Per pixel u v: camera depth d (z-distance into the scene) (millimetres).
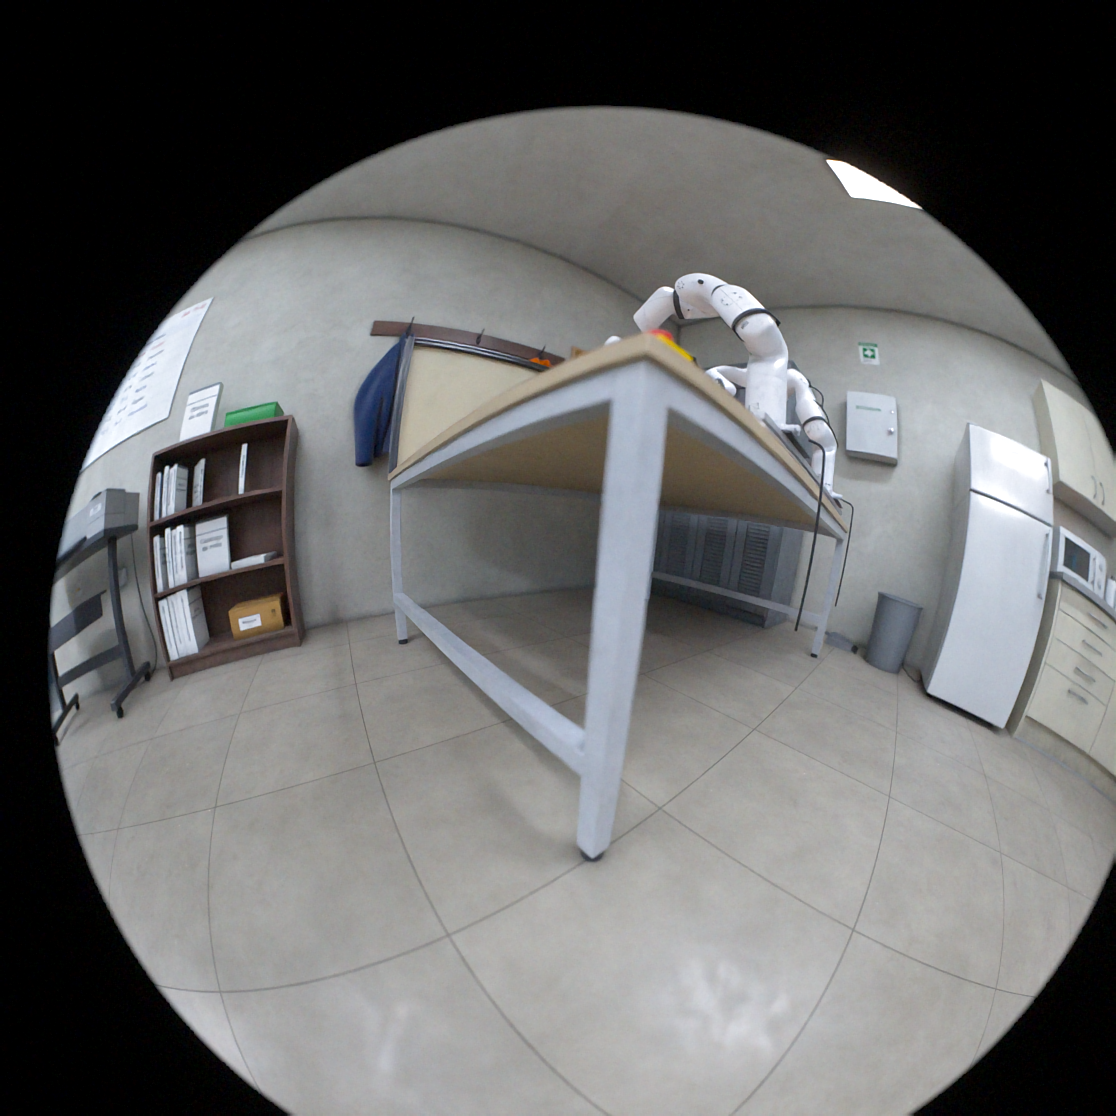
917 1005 136
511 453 723
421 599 1778
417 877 413
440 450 604
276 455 905
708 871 484
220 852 271
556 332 1572
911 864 413
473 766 685
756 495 967
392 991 228
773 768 748
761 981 286
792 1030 198
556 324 1539
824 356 1419
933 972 175
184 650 694
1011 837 336
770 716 988
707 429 328
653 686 1128
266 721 655
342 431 1109
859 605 1855
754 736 880
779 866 481
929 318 593
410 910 356
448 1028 205
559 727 485
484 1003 253
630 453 275
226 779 424
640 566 326
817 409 858
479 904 396
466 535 1829
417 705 876
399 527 1102
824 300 1108
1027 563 597
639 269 1345
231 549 901
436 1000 238
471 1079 142
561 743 463
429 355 887
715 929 379
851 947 297
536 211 684
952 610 1002
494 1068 166
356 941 276
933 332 651
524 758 734
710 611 2270
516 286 1224
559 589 2443
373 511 1408
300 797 480
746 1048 190
